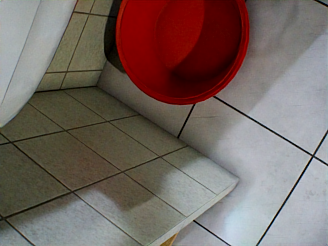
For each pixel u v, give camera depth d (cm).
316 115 98.2
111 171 84.9
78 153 85.7
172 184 90.6
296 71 99.1
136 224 72.7
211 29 106.7
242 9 92.1
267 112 103.3
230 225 110.8
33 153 78.5
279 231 105.1
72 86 114.6
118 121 107.8
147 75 108.0
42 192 69.4
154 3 109.5
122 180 83.6
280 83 101.1
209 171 104.1
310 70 97.6
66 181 75.2
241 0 91.9
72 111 101.7
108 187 79.3
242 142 107.0
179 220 79.3
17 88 38.7
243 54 93.3
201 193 92.4
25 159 75.7
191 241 116.4
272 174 104.5
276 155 103.5
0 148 75.2
